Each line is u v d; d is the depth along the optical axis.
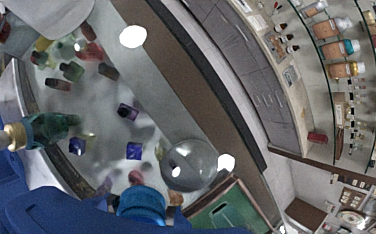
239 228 0.071
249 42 0.749
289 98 0.712
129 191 0.126
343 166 0.478
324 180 0.938
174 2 0.966
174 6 0.970
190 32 1.027
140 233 0.061
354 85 0.376
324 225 0.918
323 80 0.596
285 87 0.695
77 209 0.061
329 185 0.868
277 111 0.930
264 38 0.619
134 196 0.115
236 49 0.894
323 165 0.658
